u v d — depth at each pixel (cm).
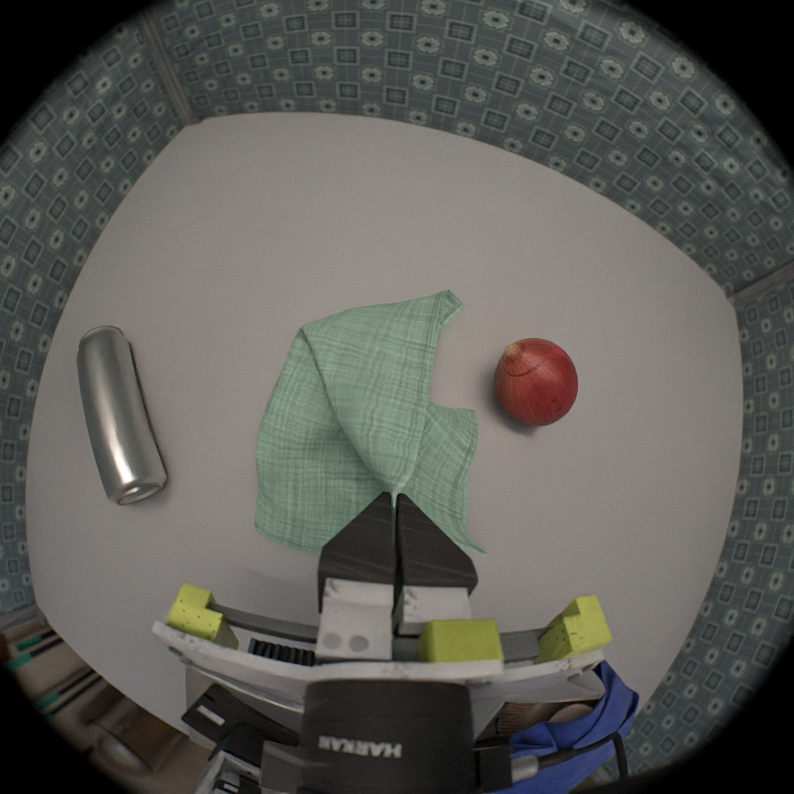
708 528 27.9
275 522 26.1
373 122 34.2
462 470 24.9
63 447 26.5
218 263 30.2
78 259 28.5
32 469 25.5
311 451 25.4
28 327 22.5
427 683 6.8
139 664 22.8
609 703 13.8
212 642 8.0
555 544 27.4
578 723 13.3
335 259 30.6
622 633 25.8
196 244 30.5
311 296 29.9
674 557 27.3
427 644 8.0
